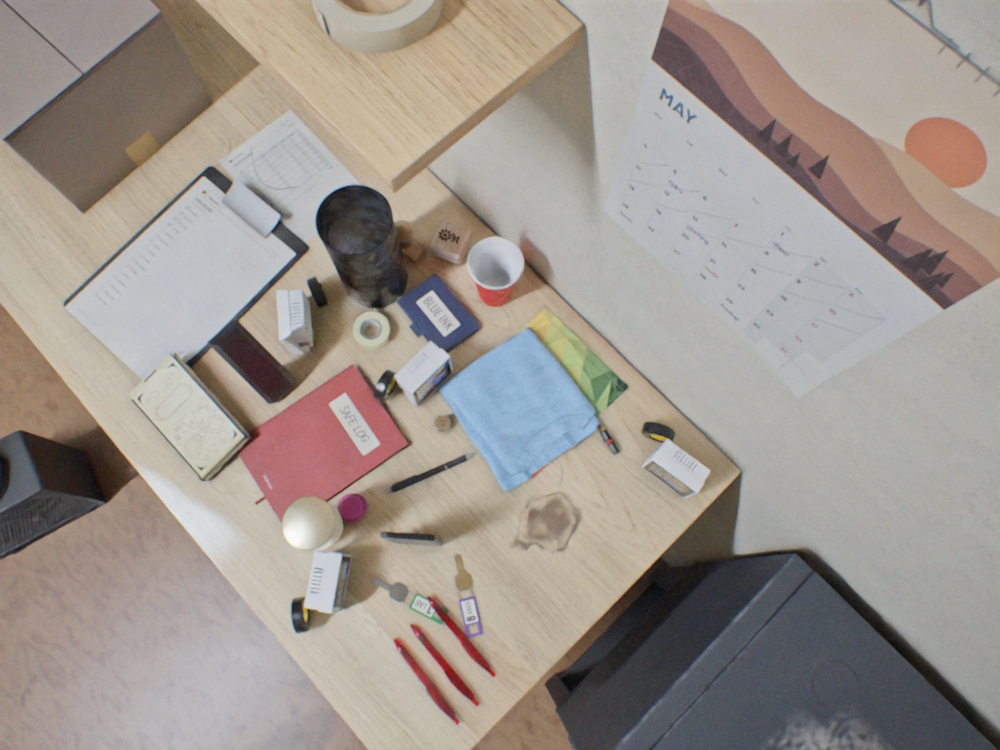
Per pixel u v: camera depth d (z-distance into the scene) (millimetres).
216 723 1809
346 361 1112
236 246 1156
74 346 1117
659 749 974
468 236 1124
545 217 984
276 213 1150
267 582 1028
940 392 611
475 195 1129
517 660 1003
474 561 1037
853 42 440
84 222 1171
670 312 896
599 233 894
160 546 1919
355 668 999
